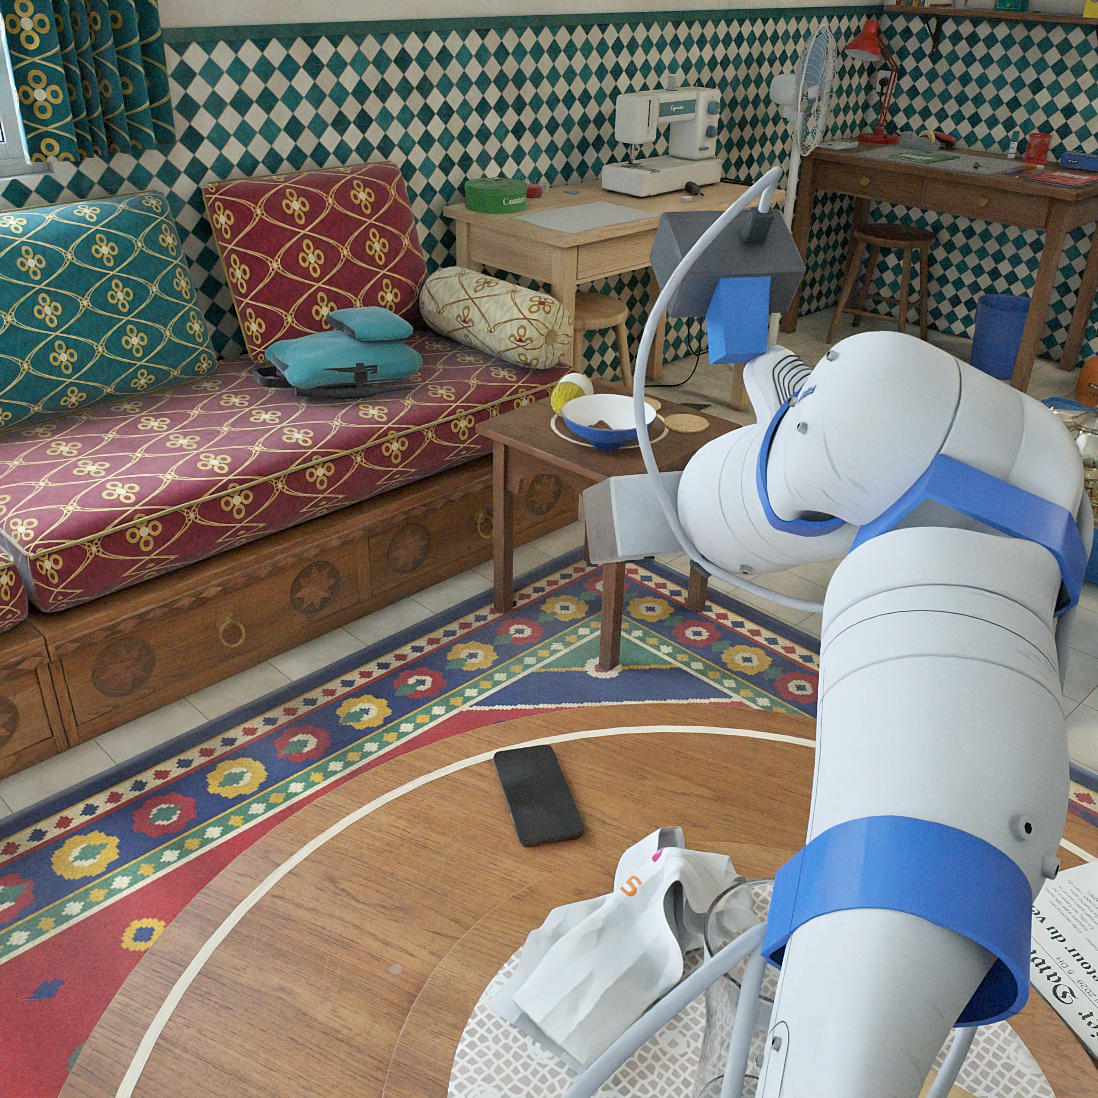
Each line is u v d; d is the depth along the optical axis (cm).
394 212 281.4
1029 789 27.5
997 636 30.1
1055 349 426.4
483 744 129.1
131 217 237.2
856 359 37.1
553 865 112.3
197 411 241.3
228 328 278.4
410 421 244.8
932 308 457.9
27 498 203.6
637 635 250.4
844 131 443.2
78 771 206.6
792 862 29.6
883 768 28.1
